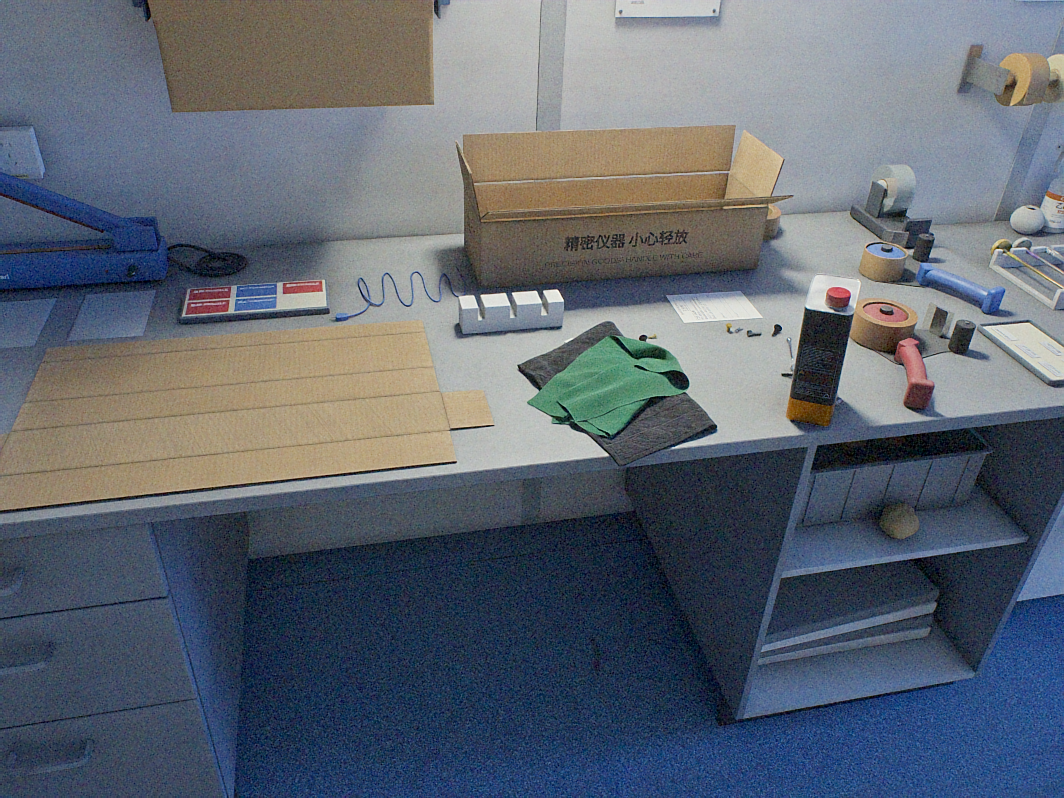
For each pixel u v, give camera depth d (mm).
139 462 1167
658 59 1728
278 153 1670
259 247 1749
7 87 1510
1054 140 2034
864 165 1962
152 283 1605
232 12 1376
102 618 1228
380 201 1766
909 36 1815
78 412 1257
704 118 1818
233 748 1634
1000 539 1652
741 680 1708
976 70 1862
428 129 1707
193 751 1424
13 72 1500
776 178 1640
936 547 1628
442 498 2235
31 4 1451
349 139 1685
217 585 1631
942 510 1716
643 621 2079
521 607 2103
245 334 1456
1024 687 1954
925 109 1917
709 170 1800
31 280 1547
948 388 1392
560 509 2346
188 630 1339
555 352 1406
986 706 1909
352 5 1406
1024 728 1865
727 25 1721
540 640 2022
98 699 1313
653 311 1576
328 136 1673
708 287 1664
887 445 1856
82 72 1522
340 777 1722
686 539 1928
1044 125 2004
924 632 1915
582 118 1761
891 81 1863
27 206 1625
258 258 1707
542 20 1638
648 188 1793
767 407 1331
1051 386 1407
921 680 1831
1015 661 2015
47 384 1314
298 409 1280
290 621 2045
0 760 1340
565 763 1762
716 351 1465
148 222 1593
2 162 1539
